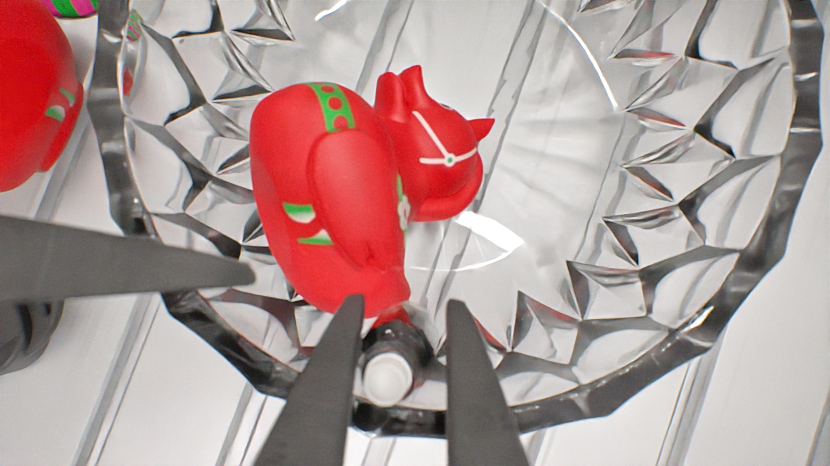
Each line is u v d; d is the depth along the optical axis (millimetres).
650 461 251
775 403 252
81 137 279
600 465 252
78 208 264
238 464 266
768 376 253
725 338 255
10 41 219
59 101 240
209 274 108
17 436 257
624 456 252
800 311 255
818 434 263
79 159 266
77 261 95
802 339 254
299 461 103
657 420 253
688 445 252
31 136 230
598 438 252
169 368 258
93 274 97
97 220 263
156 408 257
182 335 259
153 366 258
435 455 253
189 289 107
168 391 257
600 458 252
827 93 262
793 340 254
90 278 96
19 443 256
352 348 127
